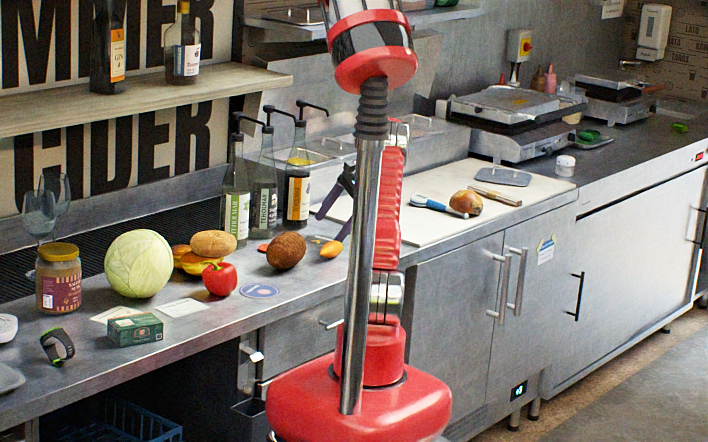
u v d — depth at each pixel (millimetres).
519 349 4001
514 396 4173
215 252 3001
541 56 5079
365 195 2384
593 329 4492
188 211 3500
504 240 3731
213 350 2953
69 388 2427
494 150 4269
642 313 4875
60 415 3153
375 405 2575
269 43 3715
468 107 4329
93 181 3287
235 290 2969
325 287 3039
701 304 5593
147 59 3333
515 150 4218
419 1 3920
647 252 4758
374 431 2503
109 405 3237
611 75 5048
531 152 4276
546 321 4112
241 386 2935
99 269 3020
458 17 4000
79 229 3270
